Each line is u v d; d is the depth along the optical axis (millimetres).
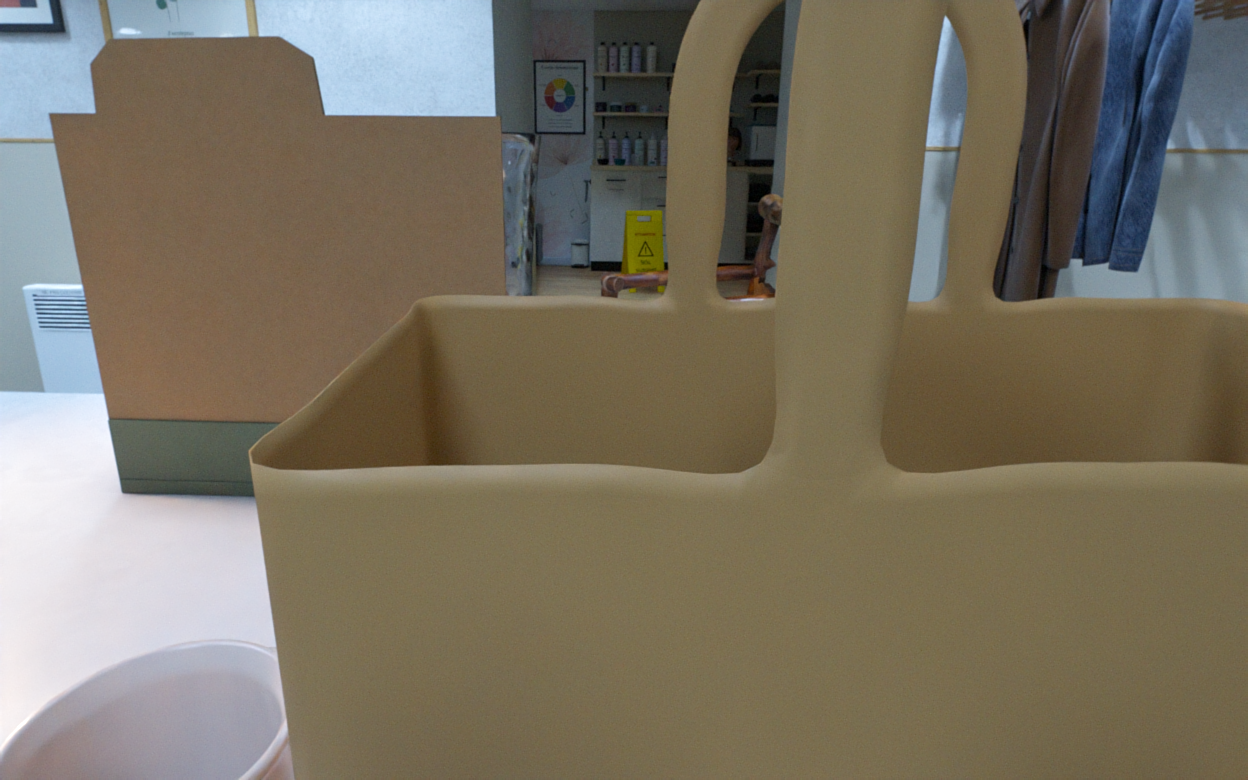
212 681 234
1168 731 103
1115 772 105
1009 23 180
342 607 92
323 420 116
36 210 2187
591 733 100
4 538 482
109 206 487
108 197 486
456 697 98
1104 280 2117
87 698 216
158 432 531
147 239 493
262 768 188
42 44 2052
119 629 391
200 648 233
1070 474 91
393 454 160
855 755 103
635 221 5430
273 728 230
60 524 501
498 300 196
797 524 92
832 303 84
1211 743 104
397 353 163
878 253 82
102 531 492
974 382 207
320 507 88
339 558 90
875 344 85
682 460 211
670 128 184
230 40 454
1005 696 100
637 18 6144
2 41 2054
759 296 1752
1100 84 1485
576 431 207
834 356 86
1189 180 2030
